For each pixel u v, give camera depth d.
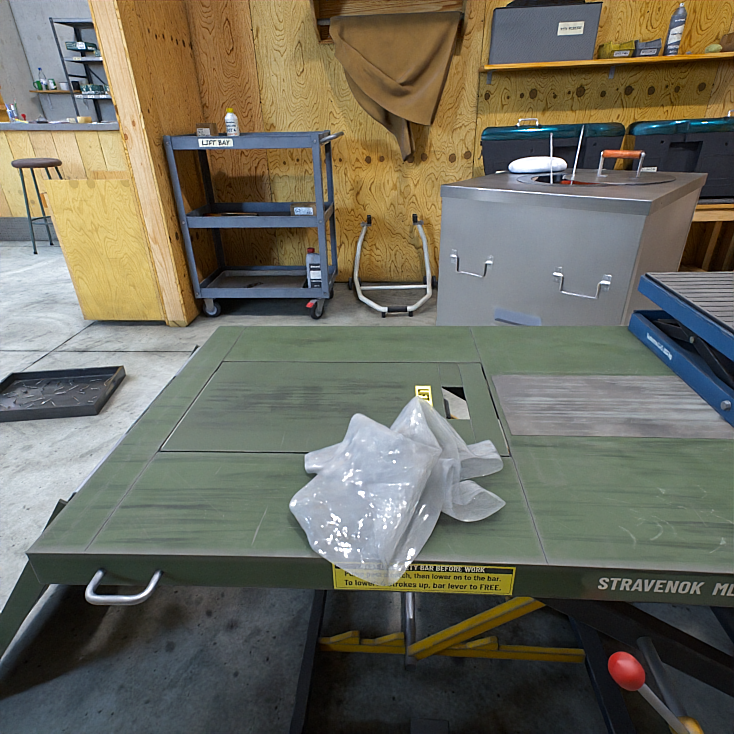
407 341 1.105
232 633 1.086
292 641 1.066
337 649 1.025
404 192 2.999
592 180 1.783
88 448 1.702
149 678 1.008
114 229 2.432
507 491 0.666
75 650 1.066
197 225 2.505
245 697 0.970
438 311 2.050
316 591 1.115
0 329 2.674
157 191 2.334
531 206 1.639
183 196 2.595
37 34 5.641
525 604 0.883
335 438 0.782
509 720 0.925
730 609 0.927
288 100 2.808
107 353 2.379
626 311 1.595
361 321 2.674
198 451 0.762
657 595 0.570
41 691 0.995
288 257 3.223
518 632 1.074
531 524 0.613
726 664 0.755
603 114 2.760
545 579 0.569
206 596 1.170
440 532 0.604
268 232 3.155
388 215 3.066
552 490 0.666
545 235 1.643
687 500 0.646
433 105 2.596
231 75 2.769
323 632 1.082
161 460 0.743
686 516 0.621
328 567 0.581
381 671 1.006
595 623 0.720
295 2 2.603
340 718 0.932
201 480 0.700
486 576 0.572
